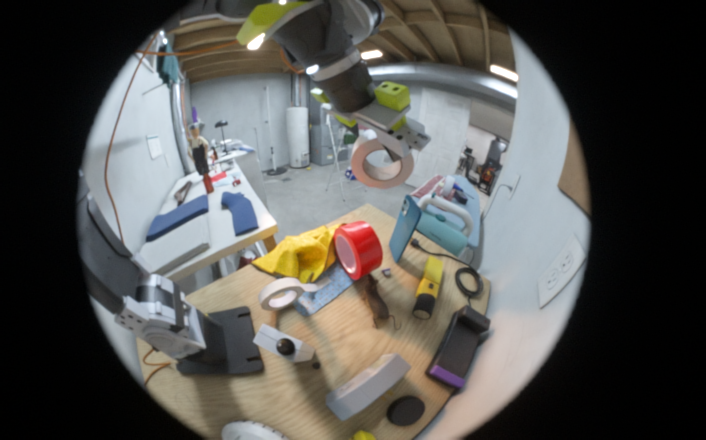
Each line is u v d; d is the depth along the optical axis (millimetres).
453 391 77
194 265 291
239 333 178
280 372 143
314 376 144
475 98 1227
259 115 2590
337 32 58
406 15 404
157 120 424
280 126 3055
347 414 68
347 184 2772
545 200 102
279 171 3291
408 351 170
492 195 605
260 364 142
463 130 1678
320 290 277
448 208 381
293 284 216
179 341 67
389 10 360
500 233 335
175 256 265
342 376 146
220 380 97
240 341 166
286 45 70
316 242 340
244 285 269
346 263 313
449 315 210
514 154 337
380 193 2531
